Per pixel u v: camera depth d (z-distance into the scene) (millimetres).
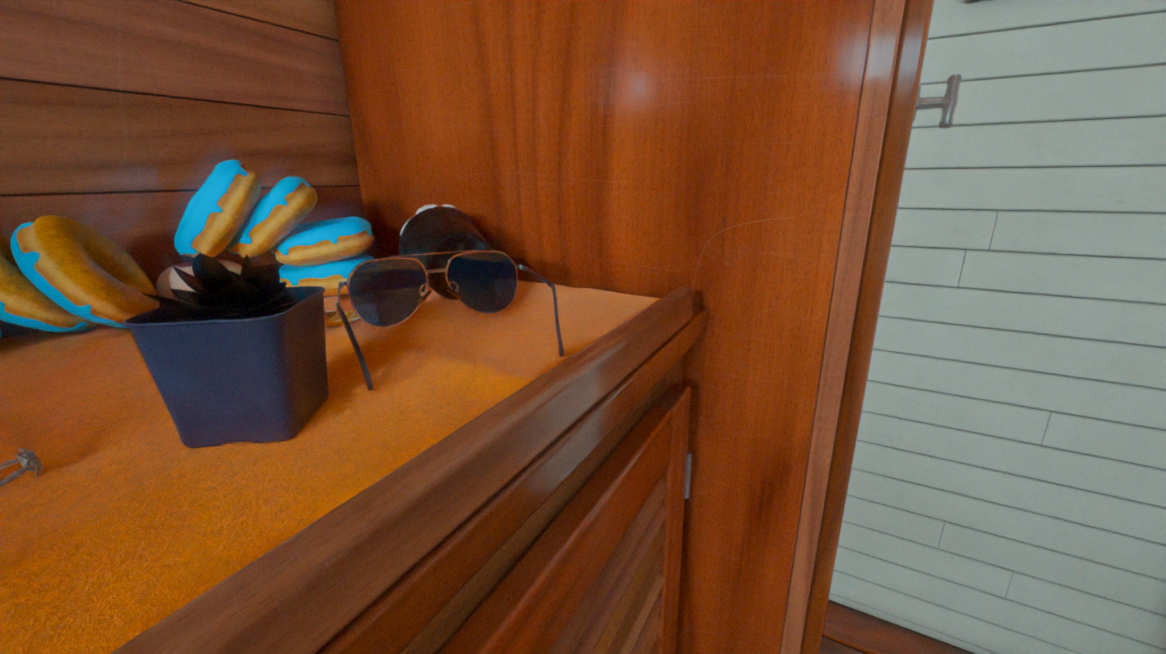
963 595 1001
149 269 467
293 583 116
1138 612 863
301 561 119
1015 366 858
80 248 351
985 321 863
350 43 591
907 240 889
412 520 147
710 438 489
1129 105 711
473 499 172
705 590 542
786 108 380
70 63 403
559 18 452
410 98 567
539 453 211
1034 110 761
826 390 421
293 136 569
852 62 351
